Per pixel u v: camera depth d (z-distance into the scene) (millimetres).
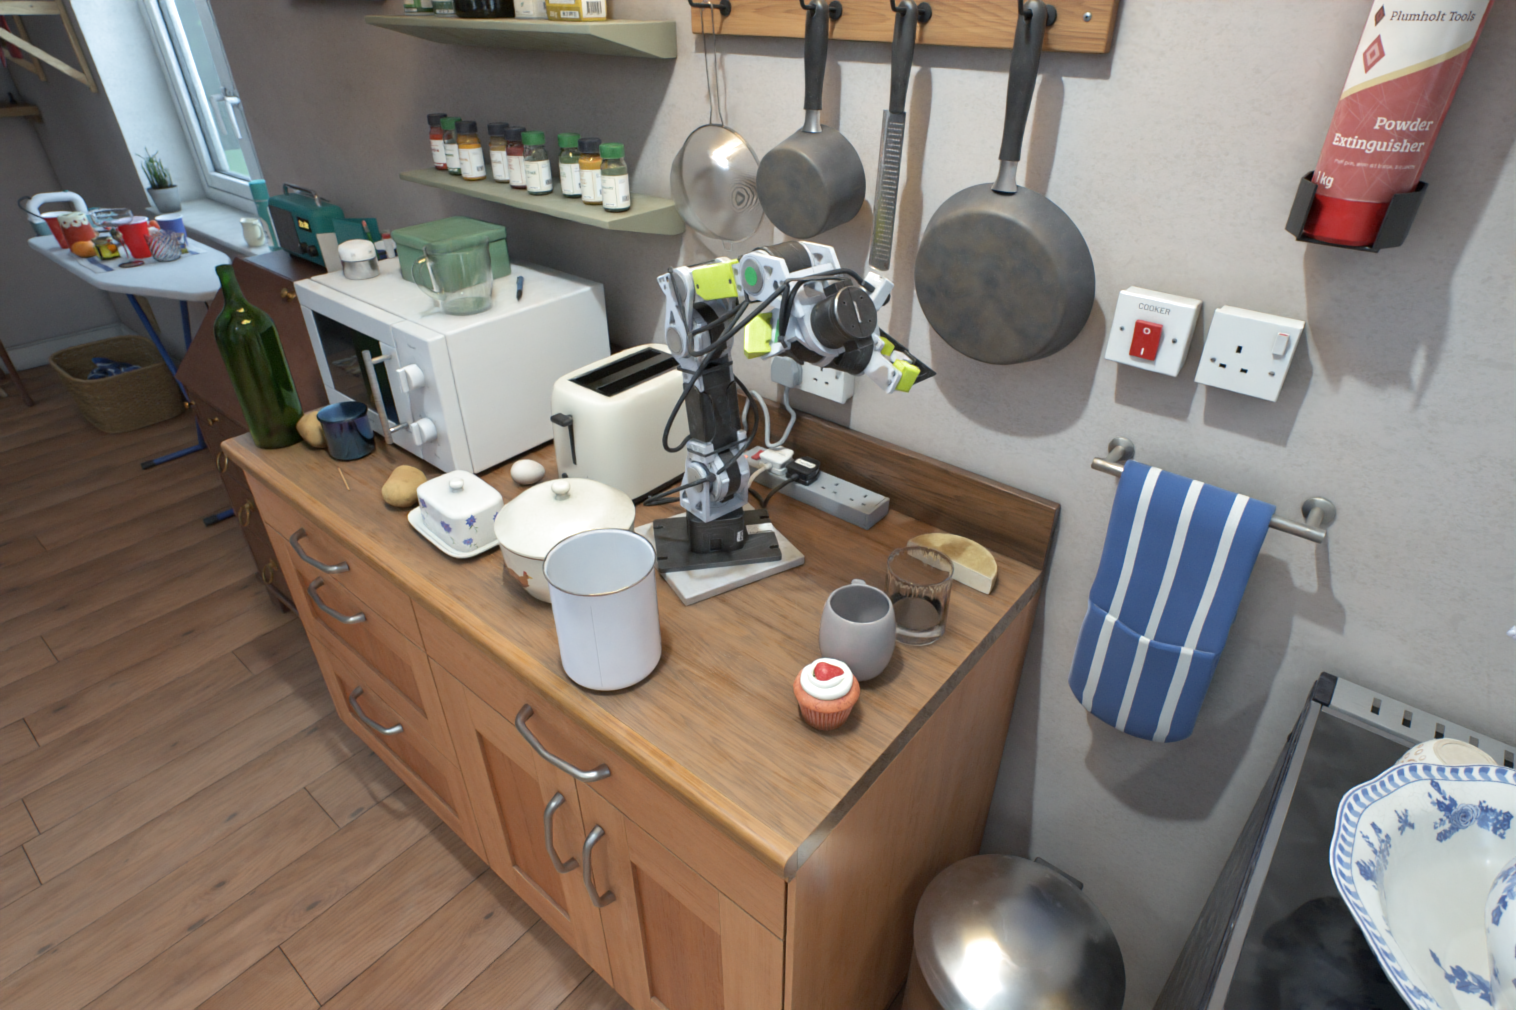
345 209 2172
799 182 1082
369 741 1846
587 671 974
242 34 2141
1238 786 1163
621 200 1307
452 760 1474
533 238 1694
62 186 3927
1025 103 902
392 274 1535
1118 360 987
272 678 2265
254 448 1515
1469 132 737
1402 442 866
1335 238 754
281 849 1817
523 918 1686
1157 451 1040
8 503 3022
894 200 1050
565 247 1639
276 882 1749
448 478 1285
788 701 987
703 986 1162
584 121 1457
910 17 946
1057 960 1004
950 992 996
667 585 1175
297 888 1738
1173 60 857
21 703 2183
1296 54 791
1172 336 936
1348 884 653
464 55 1595
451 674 1282
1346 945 715
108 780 1972
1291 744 942
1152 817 1284
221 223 2979
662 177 1392
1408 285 808
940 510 1281
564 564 1005
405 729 1598
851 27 1046
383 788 1957
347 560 1384
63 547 2788
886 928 1217
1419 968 658
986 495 1214
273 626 2449
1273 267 876
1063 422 1107
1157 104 882
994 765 1414
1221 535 947
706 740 935
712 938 1068
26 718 2138
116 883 1747
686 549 1208
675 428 1359
